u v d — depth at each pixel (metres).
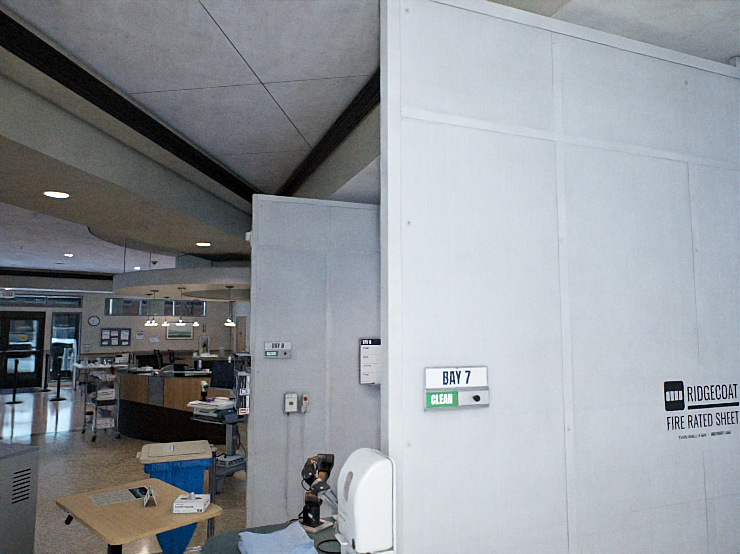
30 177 3.601
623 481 1.588
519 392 1.481
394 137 1.404
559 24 1.650
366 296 4.054
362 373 3.974
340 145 3.893
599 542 1.536
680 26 1.785
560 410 1.526
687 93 1.843
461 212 1.463
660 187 1.754
